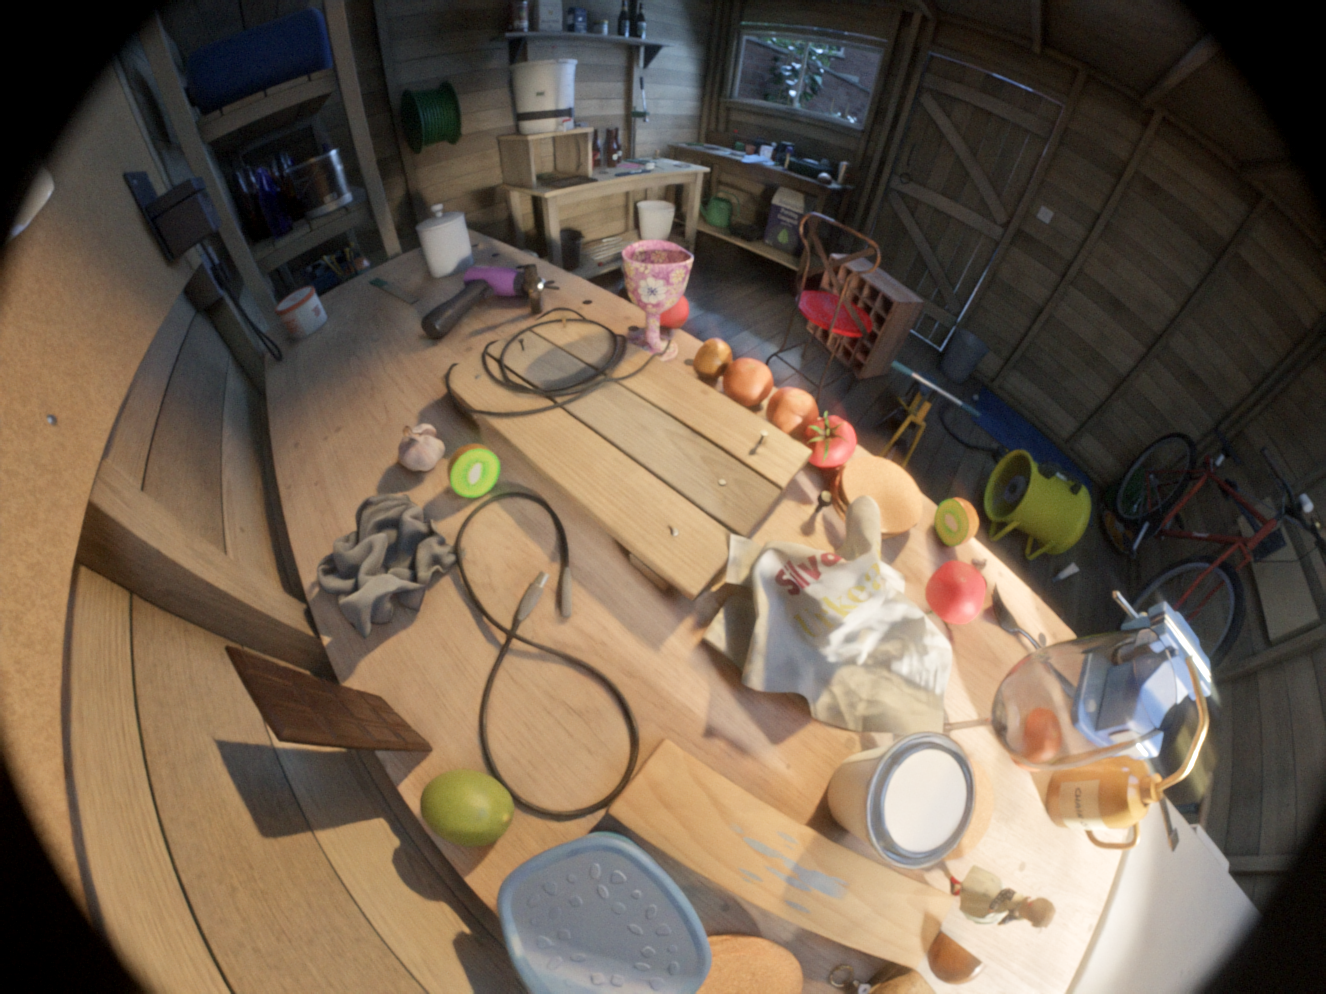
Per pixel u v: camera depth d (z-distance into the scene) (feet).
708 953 0.475
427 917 0.551
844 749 0.912
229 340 1.434
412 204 4.842
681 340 1.842
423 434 1.273
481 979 0.471
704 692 0.991
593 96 5.518
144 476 0.506
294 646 0.857
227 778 0.370
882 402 6.382
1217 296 2.250
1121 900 0.505
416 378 1.593
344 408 1.469
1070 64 1.962
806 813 0.815
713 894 0.690
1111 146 2.461
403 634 0.983
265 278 3.240
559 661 1.004
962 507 1.192
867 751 0.834
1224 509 2.751
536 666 0.989
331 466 1.285
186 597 0.486
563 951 0.456
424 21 2.515
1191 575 3.135
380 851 0.631
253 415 1.552
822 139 6.421
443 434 1.411
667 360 1.721
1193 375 3.300
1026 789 0.793
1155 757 2.241
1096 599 4.428
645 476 1.212
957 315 7.054
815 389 6.348
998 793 0.801
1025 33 2.031
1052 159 3.471
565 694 0.957
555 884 0.543
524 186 5.404
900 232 6.808
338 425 1.409
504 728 0.886
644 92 6.083
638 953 0.471
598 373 1.452
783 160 6.310
